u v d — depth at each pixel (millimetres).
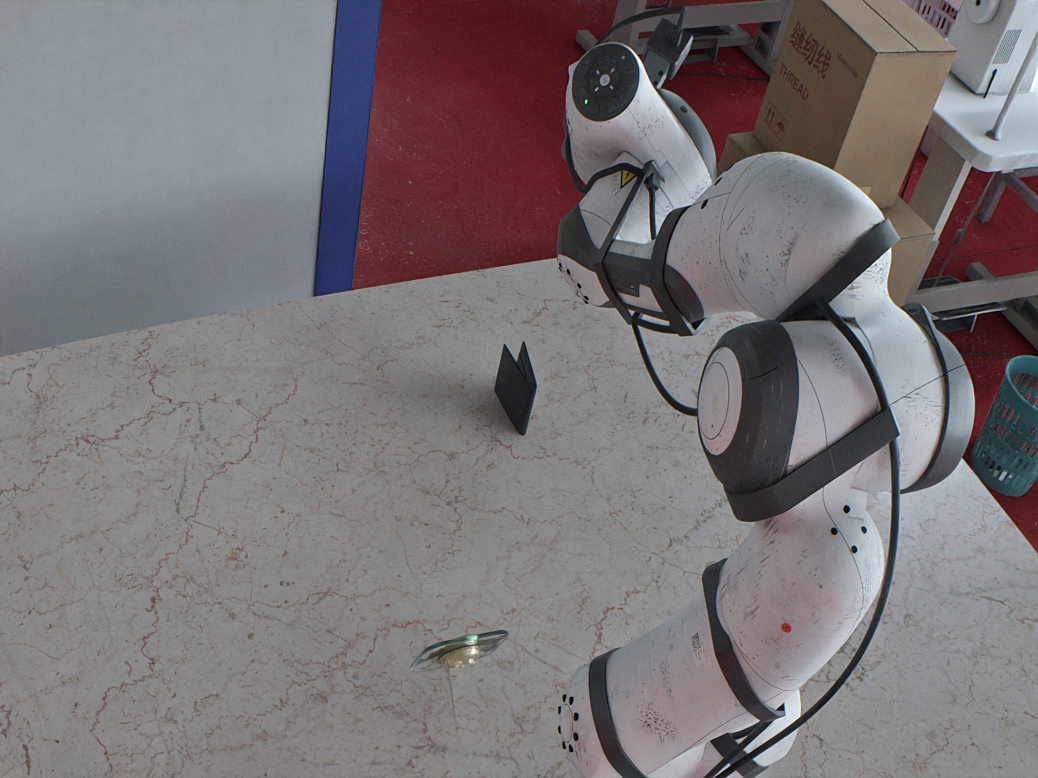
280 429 1805
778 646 831
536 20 4615
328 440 1791
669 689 959
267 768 1456
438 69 4346
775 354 745
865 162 2697
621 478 1746
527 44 4486
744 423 759
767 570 813
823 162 2729
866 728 1481
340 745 1474
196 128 2257
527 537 1675
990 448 3008
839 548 772
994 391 3294
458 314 1973
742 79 4371
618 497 1723
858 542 773
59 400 1849
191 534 1680
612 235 1029
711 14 4154
